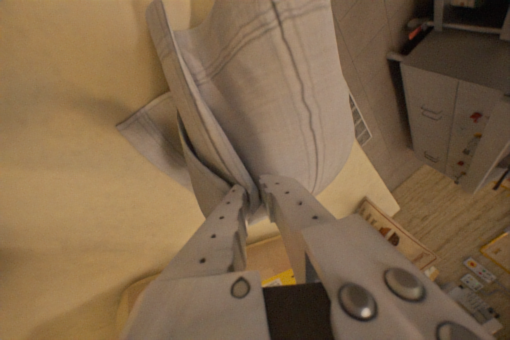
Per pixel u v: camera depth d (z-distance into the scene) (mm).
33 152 133
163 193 203
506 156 1701
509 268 2522
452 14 1200
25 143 128
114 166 163
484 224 2772
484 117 1195
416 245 396
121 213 195
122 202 187
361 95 1591
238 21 96
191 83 91
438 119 1491
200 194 124
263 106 101
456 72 1119
